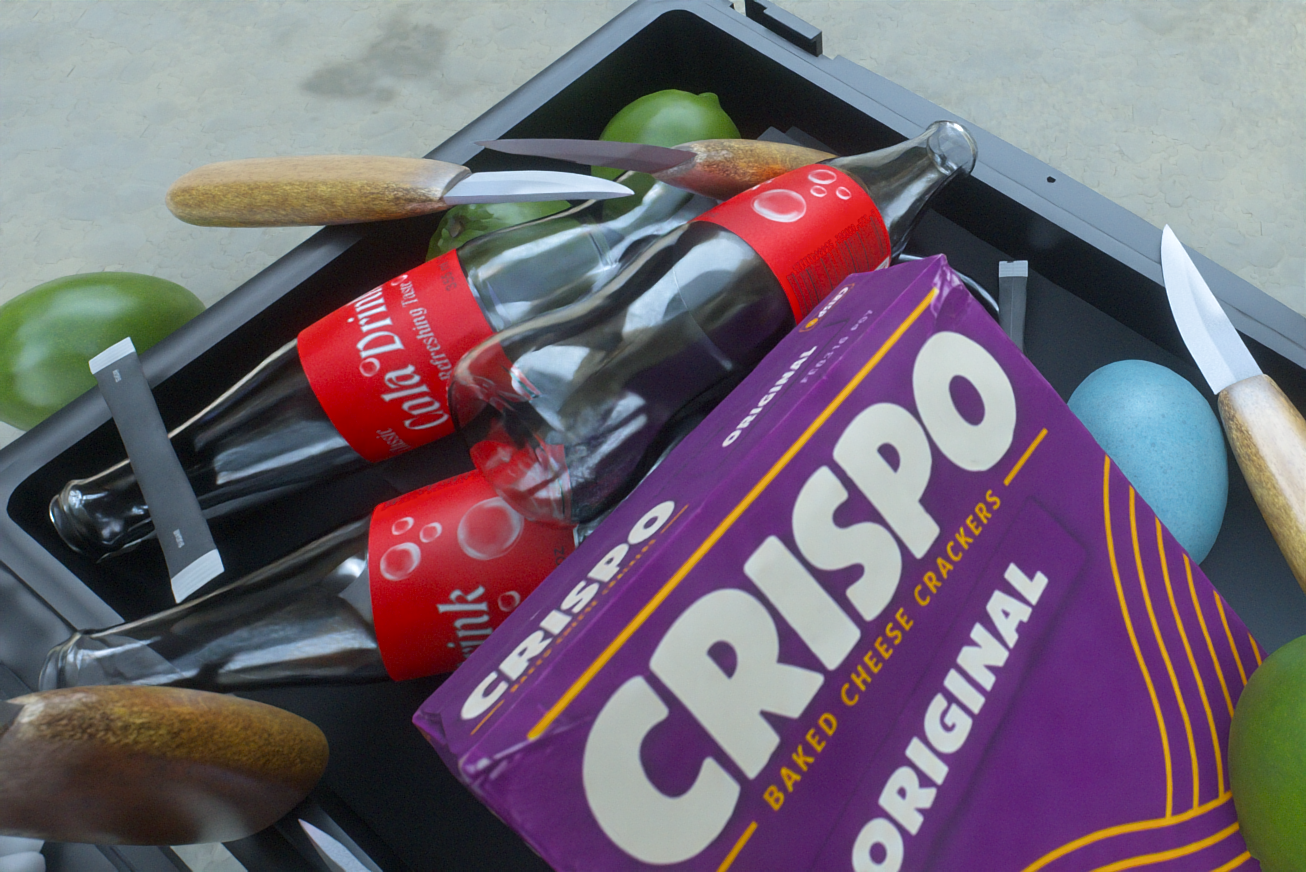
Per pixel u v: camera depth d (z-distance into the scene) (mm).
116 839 276
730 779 267
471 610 339
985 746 302
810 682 280
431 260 410
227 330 421
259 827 319
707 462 298
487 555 340
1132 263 446
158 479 362
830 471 287
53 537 401
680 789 261
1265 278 559
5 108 602
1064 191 471
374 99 612
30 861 282
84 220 563
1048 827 305
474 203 423
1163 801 322
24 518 390
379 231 450
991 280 487
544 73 503
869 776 287
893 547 296
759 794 271
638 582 264
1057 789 308
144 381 390
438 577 337
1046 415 330
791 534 279
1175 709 331
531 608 297
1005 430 321
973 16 662
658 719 259
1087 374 461
